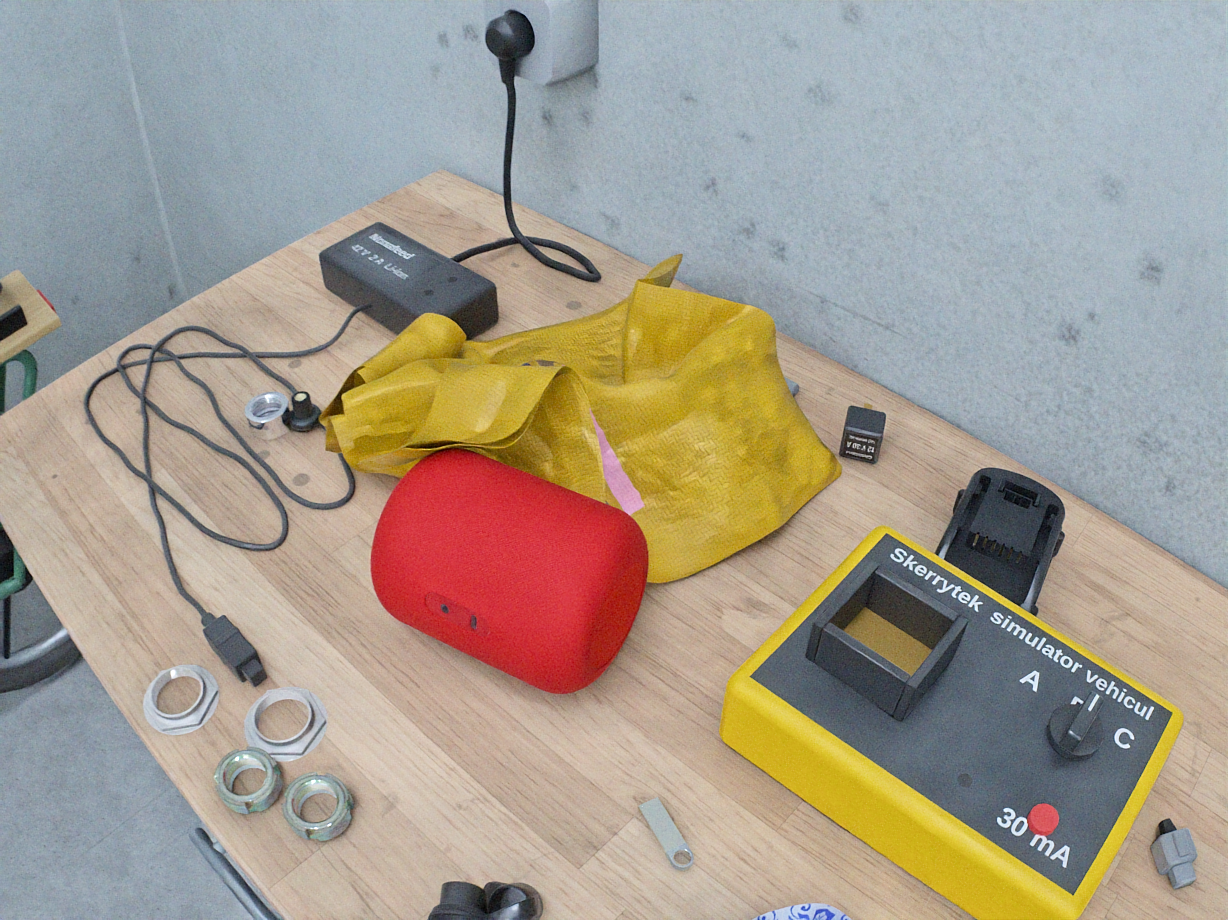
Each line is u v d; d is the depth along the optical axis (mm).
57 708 1466
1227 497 585
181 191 1608
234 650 558
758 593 614
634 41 752
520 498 525
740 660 579
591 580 498
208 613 583
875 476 685
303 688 562
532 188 943
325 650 582
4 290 1199
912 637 513
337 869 481
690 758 533
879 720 478
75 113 1472
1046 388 658
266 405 726
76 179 1541
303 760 528
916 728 474
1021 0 515
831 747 470
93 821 1323
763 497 629
